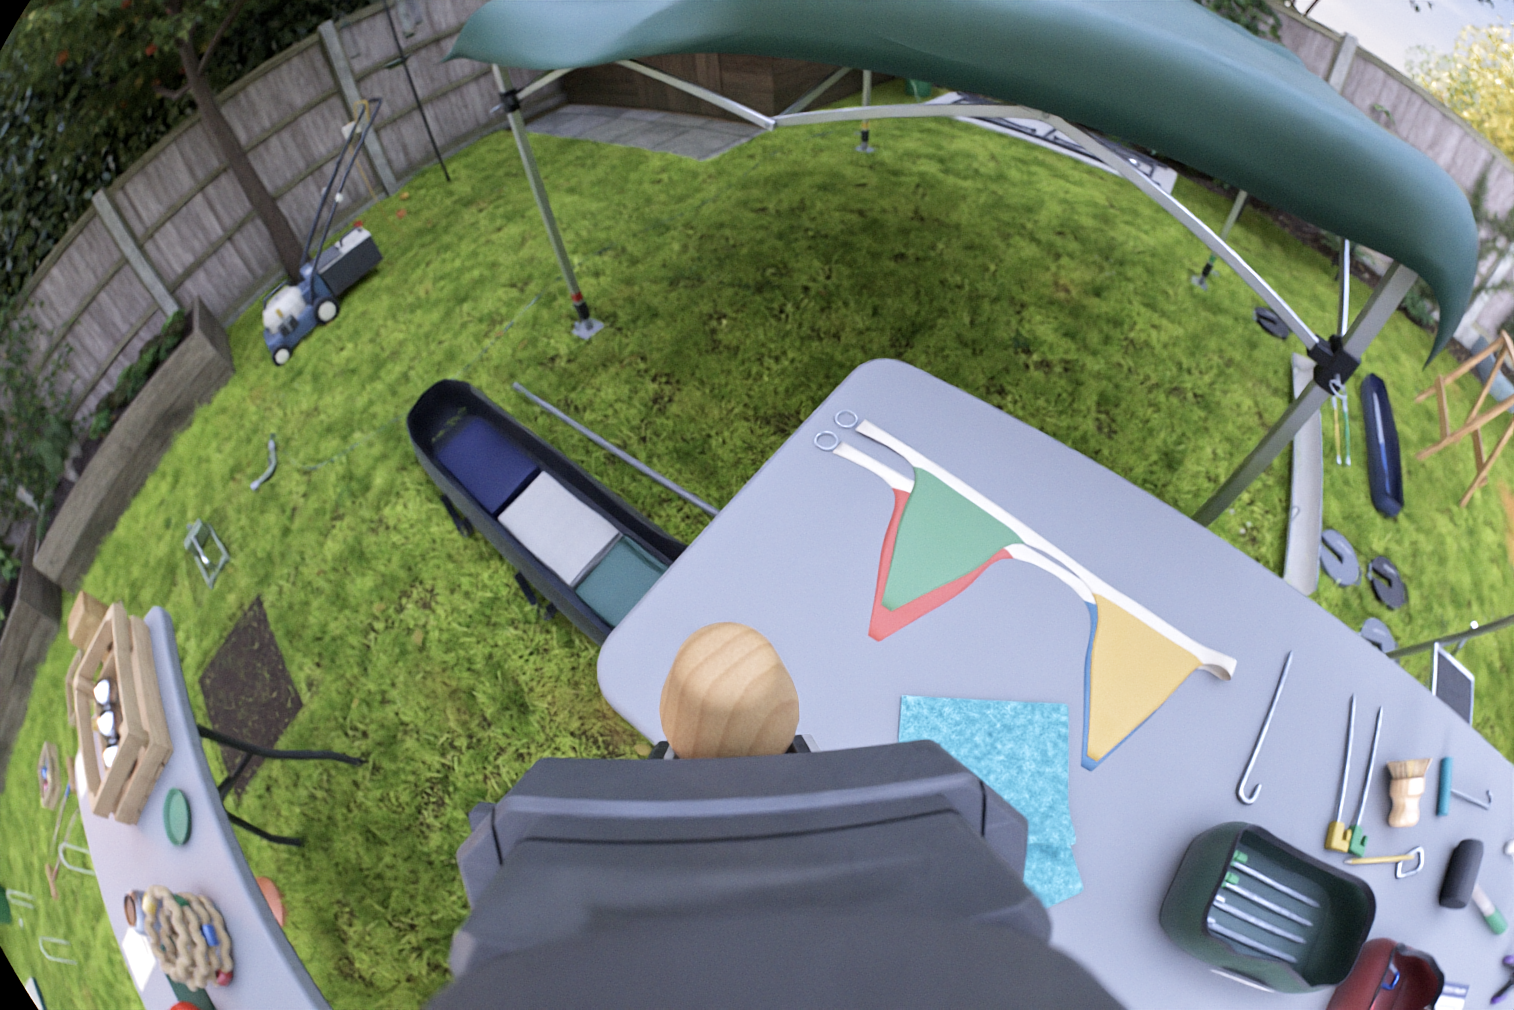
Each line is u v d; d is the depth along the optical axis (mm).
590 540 1421
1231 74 371
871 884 66
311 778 1046
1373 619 1207
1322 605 1278
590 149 3057
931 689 539
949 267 2098
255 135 1889
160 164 1333
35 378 945
